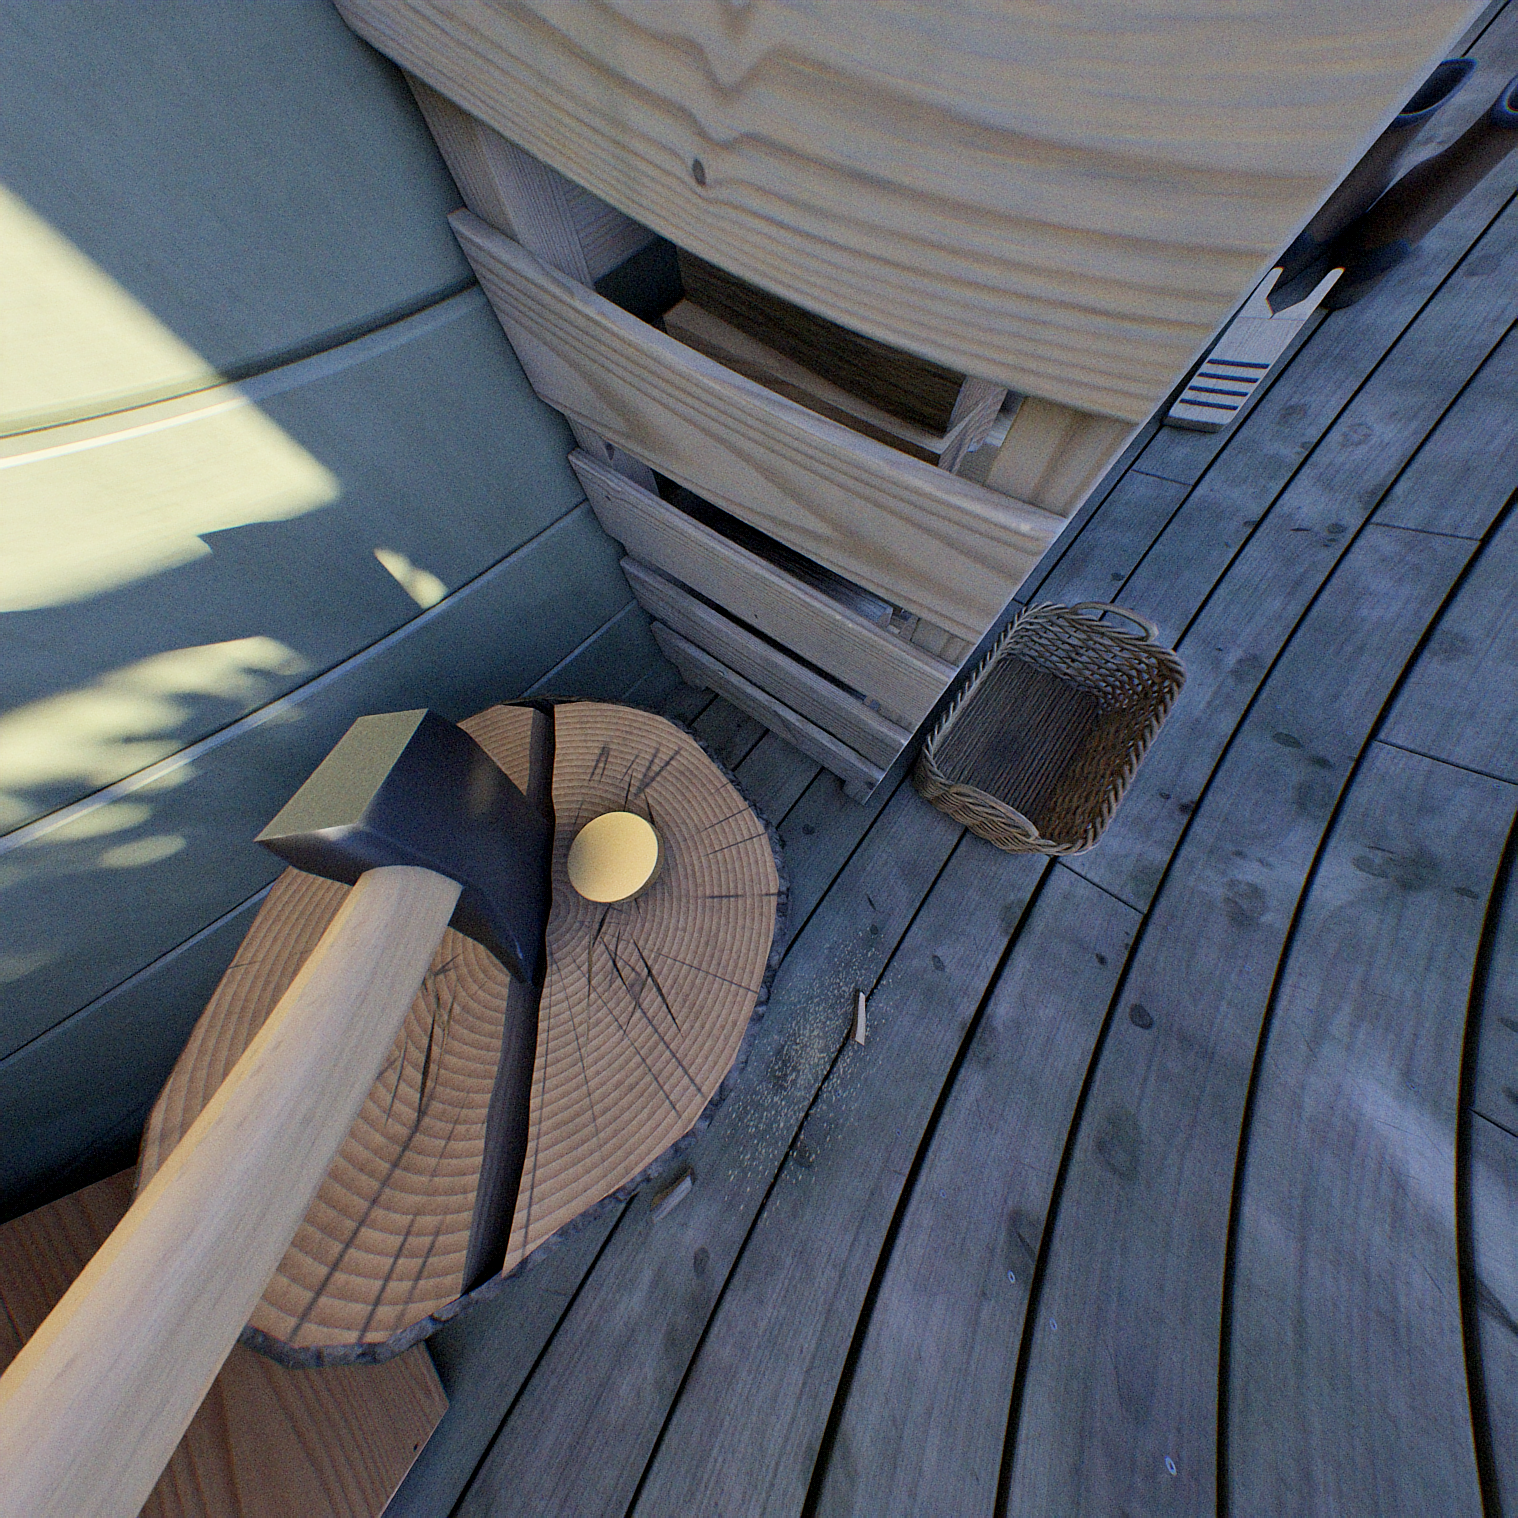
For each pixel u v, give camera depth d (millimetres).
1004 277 152
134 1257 130
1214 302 136
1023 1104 549
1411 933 628
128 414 266
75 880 356
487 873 226
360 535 339
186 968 444
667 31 172
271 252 269
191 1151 139
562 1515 465
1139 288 140
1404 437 970
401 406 322
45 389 251
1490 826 680
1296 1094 562
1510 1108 568
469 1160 242
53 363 250
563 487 429
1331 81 115
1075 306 148
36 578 274
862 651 344
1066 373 158
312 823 170
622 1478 468
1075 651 730
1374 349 1069
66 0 229
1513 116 974
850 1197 520
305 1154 149
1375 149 1037
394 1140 247
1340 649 794
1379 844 670
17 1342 397
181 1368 131
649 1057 254
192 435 277
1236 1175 540
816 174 166
